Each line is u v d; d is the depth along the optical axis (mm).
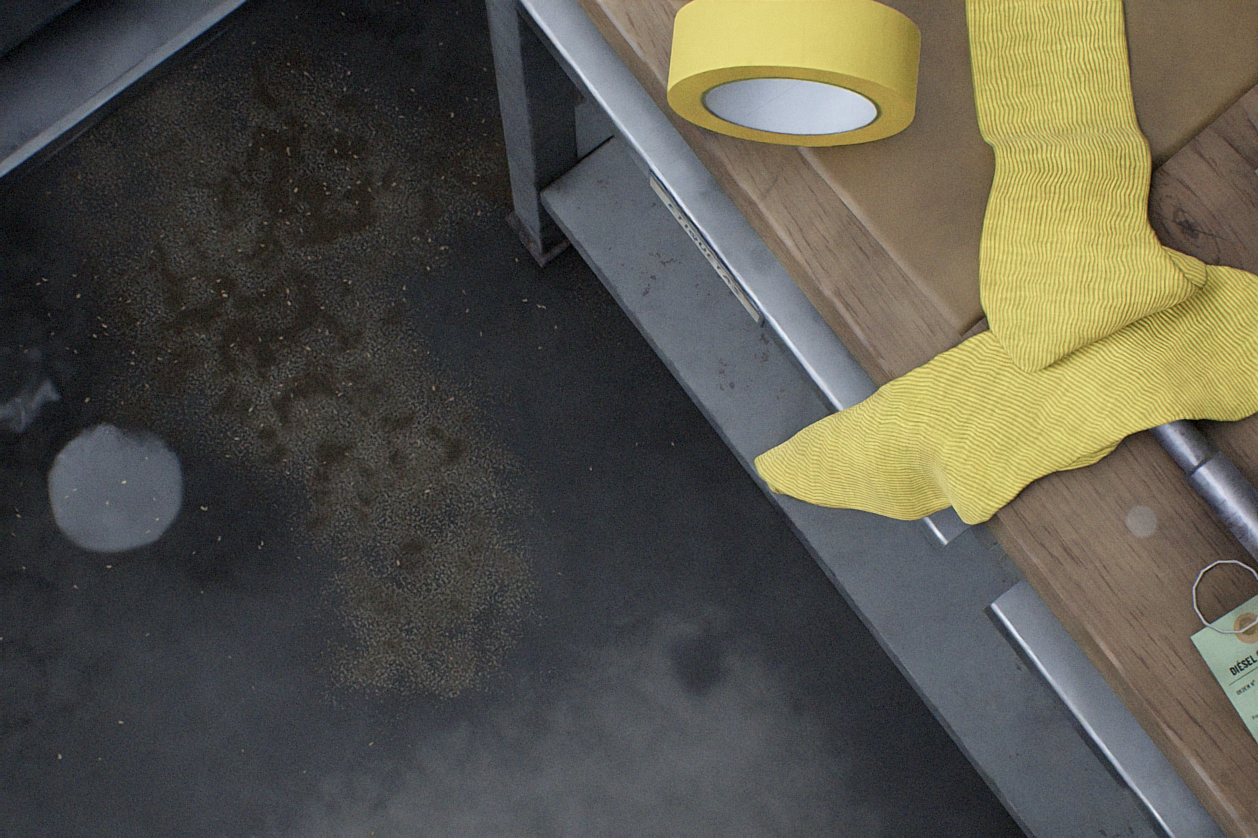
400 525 1986
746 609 1979
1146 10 1142
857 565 1784
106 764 1952
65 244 2019
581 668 1969
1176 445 1093
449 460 1995
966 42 1139
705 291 1815
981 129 1128
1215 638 1095
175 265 2017
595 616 1976
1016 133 1123
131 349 2006
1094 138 1113
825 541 1787
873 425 1128
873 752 1962
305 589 1976
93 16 2046
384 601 1976
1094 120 1129
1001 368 1109
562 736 1961
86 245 2019
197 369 2004
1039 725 1768
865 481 1155
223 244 2021
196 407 1999
